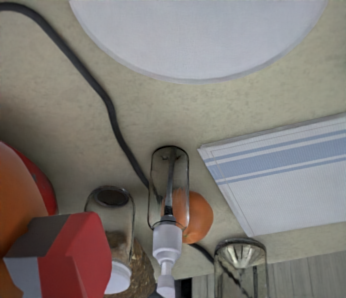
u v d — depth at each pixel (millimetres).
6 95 464
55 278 89
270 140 495
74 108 475
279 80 439
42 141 516
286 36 243
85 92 458
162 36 267
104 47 247
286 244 676
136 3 264
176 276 768
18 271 100
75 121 490
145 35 262
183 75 263
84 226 104
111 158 535
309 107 465
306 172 536
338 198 573
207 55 265
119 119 486
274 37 249
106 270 113
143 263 657
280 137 491
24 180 115
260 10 258
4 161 113
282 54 246
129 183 572
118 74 439
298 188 560
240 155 515
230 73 260
